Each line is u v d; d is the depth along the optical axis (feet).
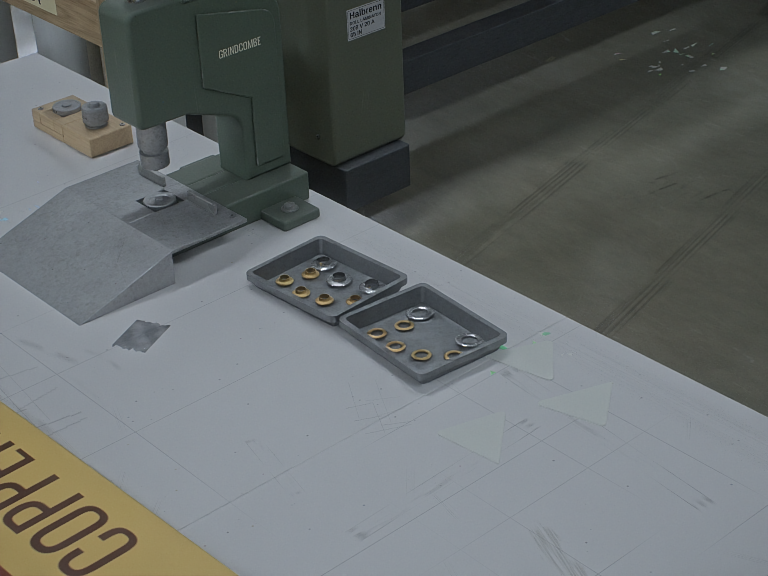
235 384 4.847
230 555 4.166
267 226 5.703
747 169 12.174
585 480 4.383
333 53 10.544
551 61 14.098
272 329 5.109
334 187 11.094
